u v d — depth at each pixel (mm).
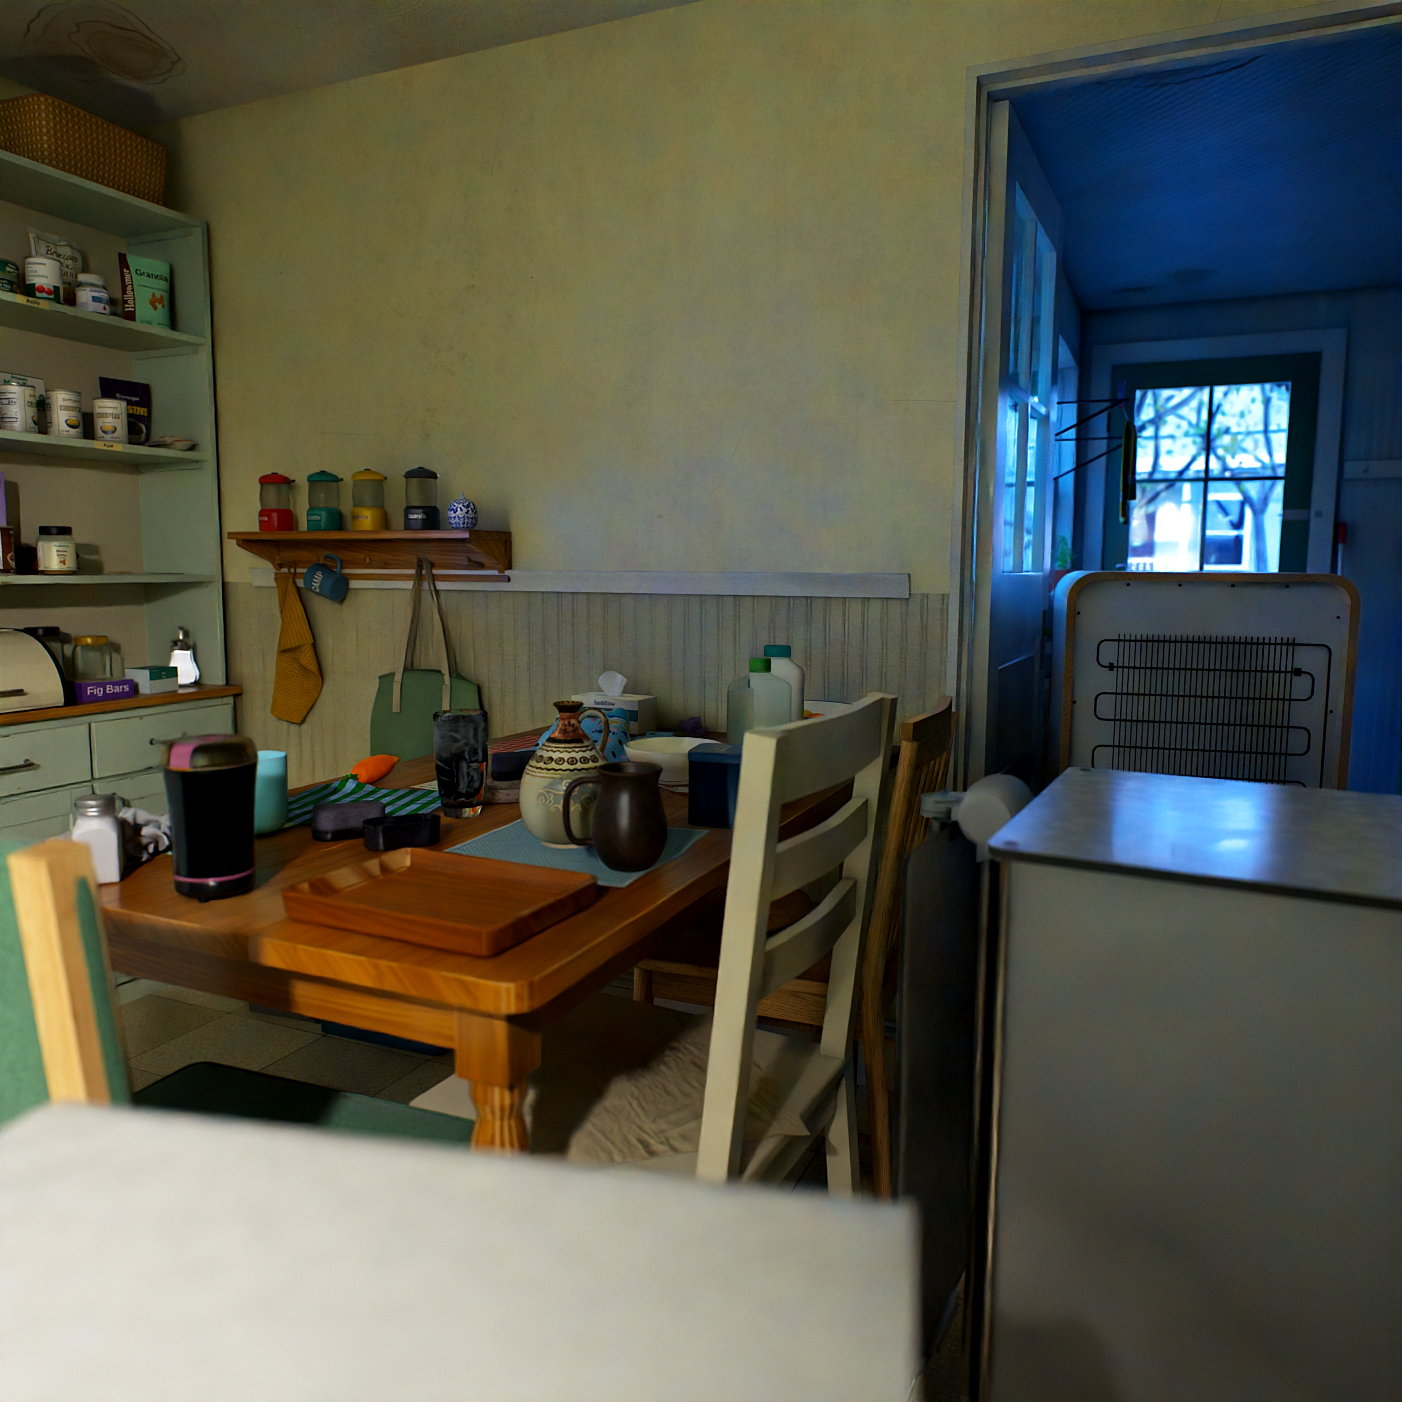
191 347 2863
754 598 2347
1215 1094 873
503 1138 1041
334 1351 325
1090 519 5033
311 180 2723
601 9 2300
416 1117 1242
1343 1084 829
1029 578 2681
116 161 2625
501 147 2492
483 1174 420
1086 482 5024
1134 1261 916
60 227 2765
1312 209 3546
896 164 2134
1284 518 4726
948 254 2111
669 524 2412
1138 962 892
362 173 2658
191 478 2926
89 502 2877
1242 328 4719
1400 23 1824
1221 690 2240
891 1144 2100
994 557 2273
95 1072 759
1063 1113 933
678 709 2449
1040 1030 936
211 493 2902
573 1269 363
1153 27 1928
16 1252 370
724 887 1530
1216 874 845
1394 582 4582
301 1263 366
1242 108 2773
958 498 2149
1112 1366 934
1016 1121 953
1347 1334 844
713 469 2356
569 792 1268
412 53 2505
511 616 2608
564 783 1355
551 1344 328
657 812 1273
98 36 2434
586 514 2496
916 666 2217
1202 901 864
